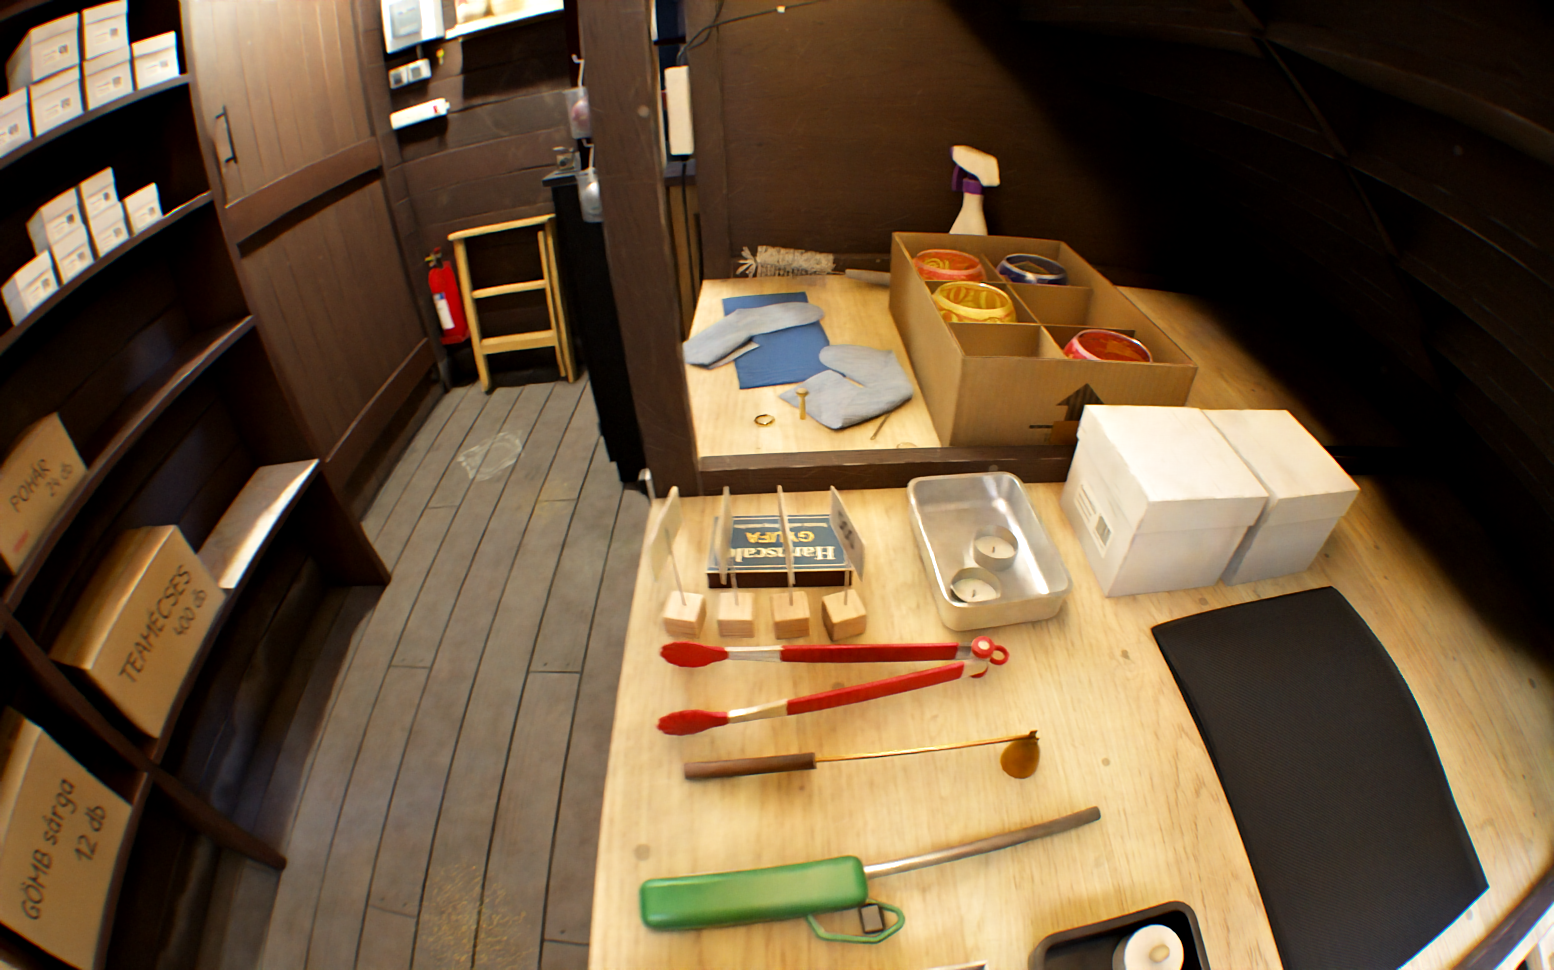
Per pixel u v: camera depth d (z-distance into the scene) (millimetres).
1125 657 418
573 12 943
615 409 1632
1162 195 874
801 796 350
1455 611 418
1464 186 215
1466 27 110
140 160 585
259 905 775
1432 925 210
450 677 1277
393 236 1754
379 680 1252
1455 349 397
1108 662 416
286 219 1180
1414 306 417
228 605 846
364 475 1693
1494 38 96
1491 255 263
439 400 2205
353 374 1612
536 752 1155
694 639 437
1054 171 856
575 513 1701
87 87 288
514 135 1719
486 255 2000
